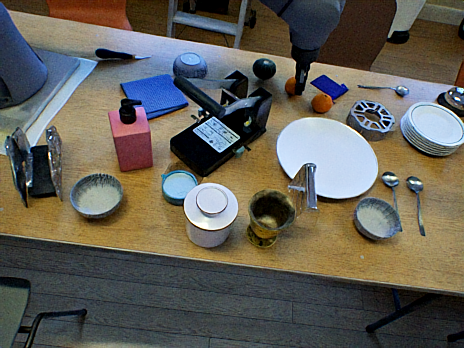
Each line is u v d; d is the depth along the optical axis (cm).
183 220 78.0
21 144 76.4
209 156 85.2
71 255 142.3
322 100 101.4
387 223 83.7
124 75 102.5
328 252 78.4
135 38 113.3
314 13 74.1
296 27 78.1
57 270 138.1
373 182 88.4
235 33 199.3
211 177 85.8
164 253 73.0
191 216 68.4
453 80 253.2
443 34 290.0
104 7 164.3
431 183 94.7
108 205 77.0
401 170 96.0
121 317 131.5
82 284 136.4
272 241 77.4
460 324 148.2
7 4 231.9
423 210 89.0
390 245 81.7
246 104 81.4
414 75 250.1
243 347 131.3
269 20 265.4
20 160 75.1
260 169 89.4
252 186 86.0
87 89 97.2
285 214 72.9
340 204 86.5
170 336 130.0
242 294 142.8
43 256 140.5
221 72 109.5
